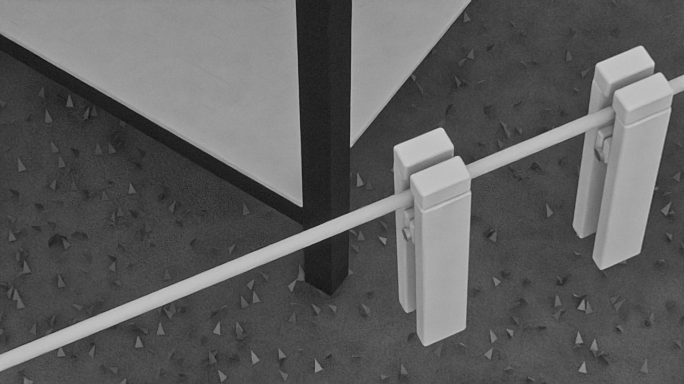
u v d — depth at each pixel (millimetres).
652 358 2229
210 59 2227
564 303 2279
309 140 1952
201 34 2252
